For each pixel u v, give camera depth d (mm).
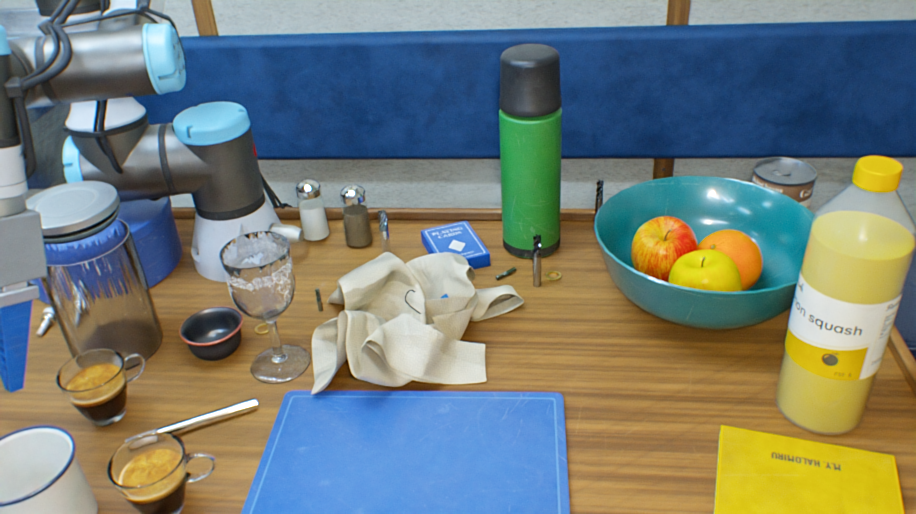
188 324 896
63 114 1541
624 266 824
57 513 664
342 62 1509
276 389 846
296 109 1573
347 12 1507
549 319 922
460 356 854
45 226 778
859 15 1410
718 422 770
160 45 710
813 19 1422
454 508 693
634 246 909
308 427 787
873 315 668
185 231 1143
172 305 988
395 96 1535
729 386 811
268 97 1566
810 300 692
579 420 783
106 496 735
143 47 707
